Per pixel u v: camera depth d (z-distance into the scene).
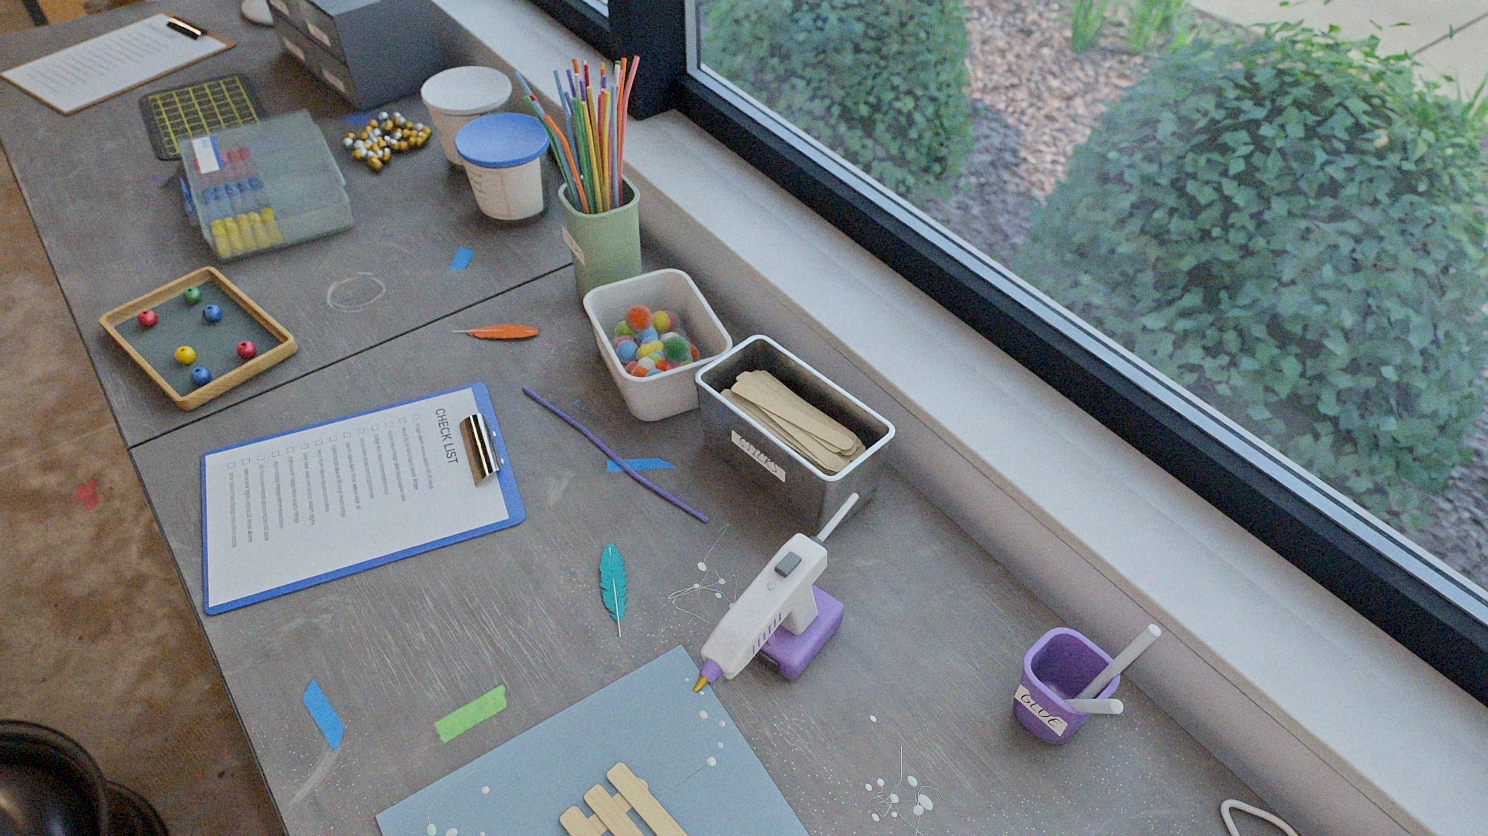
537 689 0.883
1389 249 1.859
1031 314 1.034
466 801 0.810
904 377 1.036
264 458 1.065
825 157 1.238
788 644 0.878
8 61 1.690
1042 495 0.926
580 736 0.851
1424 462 1.887
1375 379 1.753
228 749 1.665
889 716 0.869
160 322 1.216
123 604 1.861
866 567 0.980
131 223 1.369
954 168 2.879
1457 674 0.788
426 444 1.082
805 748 0.848
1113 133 2.028
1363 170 1.817
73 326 2.409
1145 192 1.889
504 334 1.209
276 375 1.161
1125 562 0.874
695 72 1.390
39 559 1.930
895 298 1.127
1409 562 0.814
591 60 1.522
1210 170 1.828
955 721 0.867
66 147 1.503
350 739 0.849
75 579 1.899
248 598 0.943
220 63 1.696
